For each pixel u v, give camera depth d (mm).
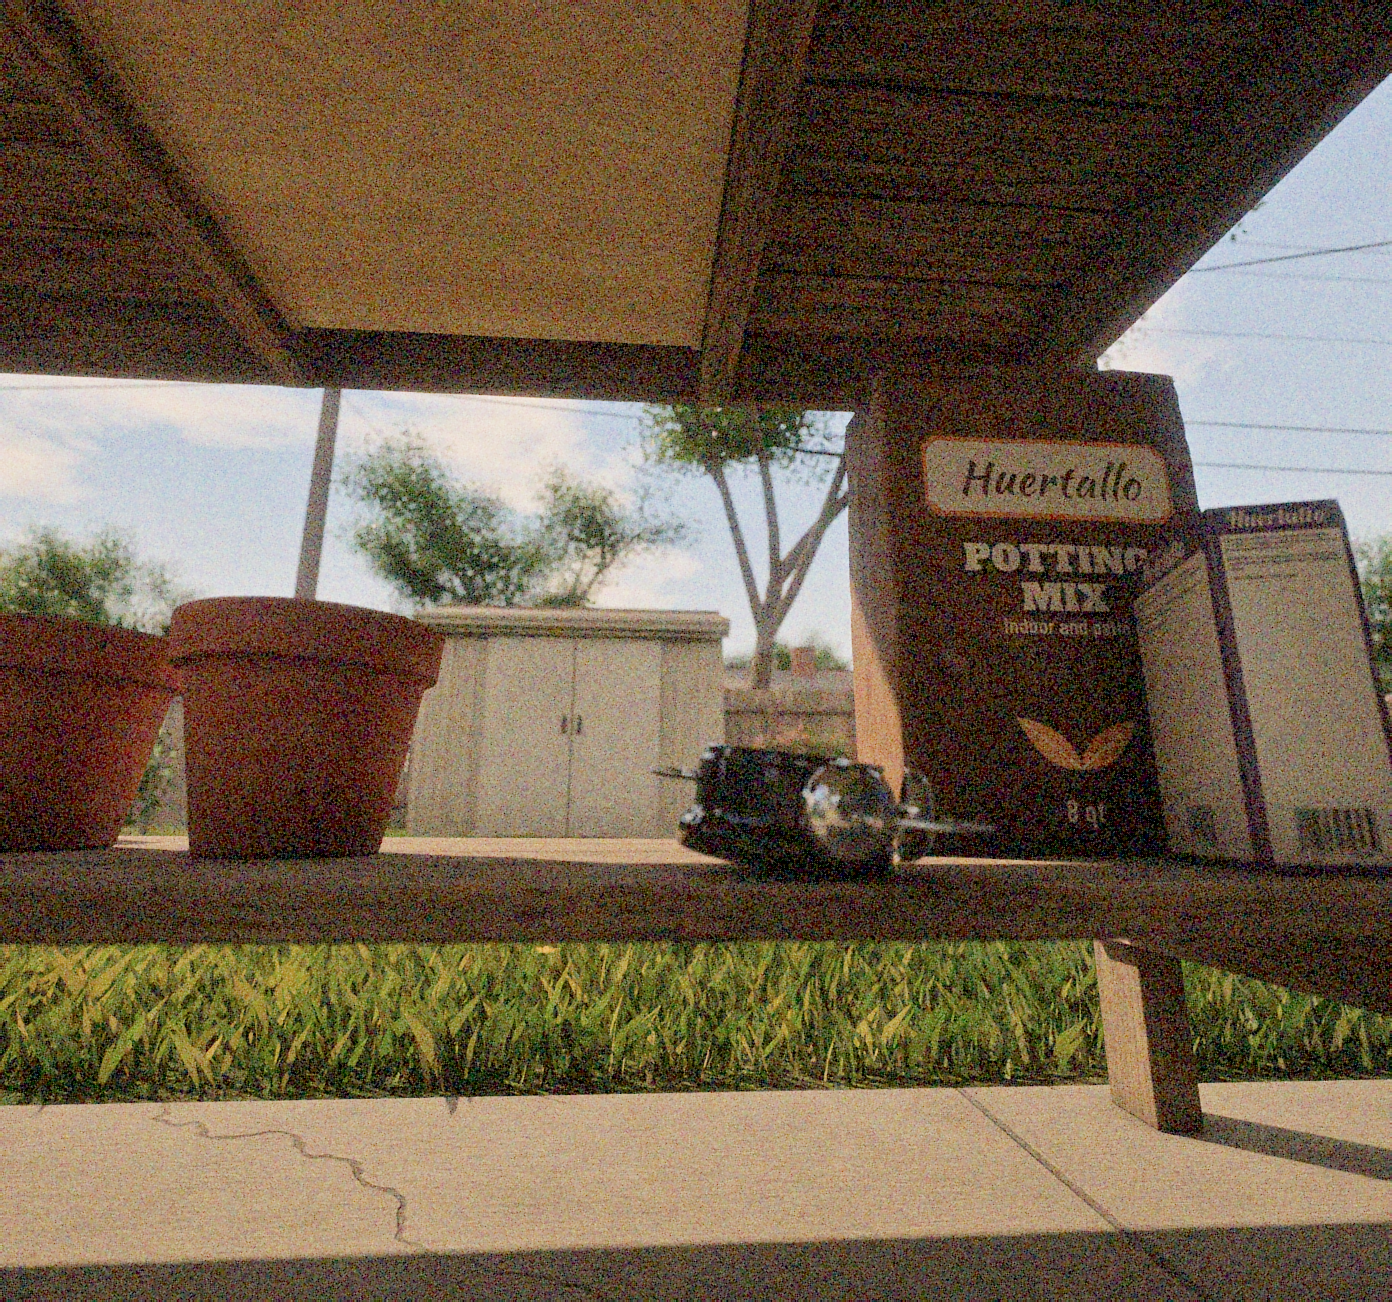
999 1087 775
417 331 776
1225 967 570
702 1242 493
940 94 592
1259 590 376
